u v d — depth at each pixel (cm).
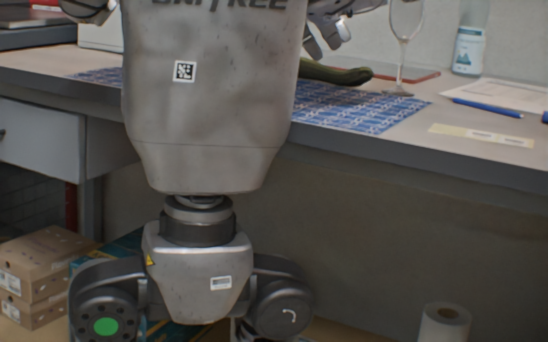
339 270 173.9
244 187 78.5
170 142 74.9
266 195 181.5
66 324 163.8
